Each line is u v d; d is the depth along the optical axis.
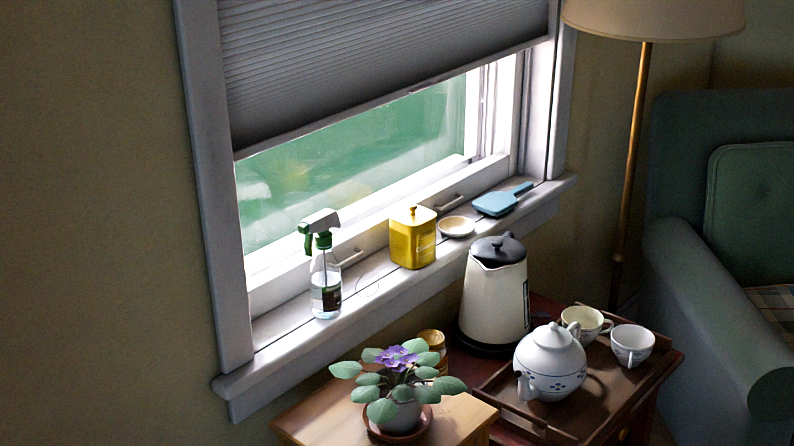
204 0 1.151
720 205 2.203
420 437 1.404
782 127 2.244
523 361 1.592
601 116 2.236
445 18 1.633
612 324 1.777
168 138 1.196
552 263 2.281
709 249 2.161
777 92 2.241
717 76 2.736
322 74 1.426
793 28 2.529
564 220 2.257
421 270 1.718
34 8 0.994
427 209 1.729
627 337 1.756
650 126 2.312
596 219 2.414
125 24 1.091
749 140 2.248
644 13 1.616
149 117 1.162
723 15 1.631
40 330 1.133
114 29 1.081
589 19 1.686
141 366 1.287
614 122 2.309
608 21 1.653
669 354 1.721
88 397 1.228
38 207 1.076
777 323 2.051
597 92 2.176
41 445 1.190
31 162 1.050
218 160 1.255
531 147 2.086
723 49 2.692
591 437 1.504
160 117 1.175
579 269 2.430
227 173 1.277
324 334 1.531
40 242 1.093
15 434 1.152
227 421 1.474
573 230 2.319
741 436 1.807
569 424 1.568
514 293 1.714
